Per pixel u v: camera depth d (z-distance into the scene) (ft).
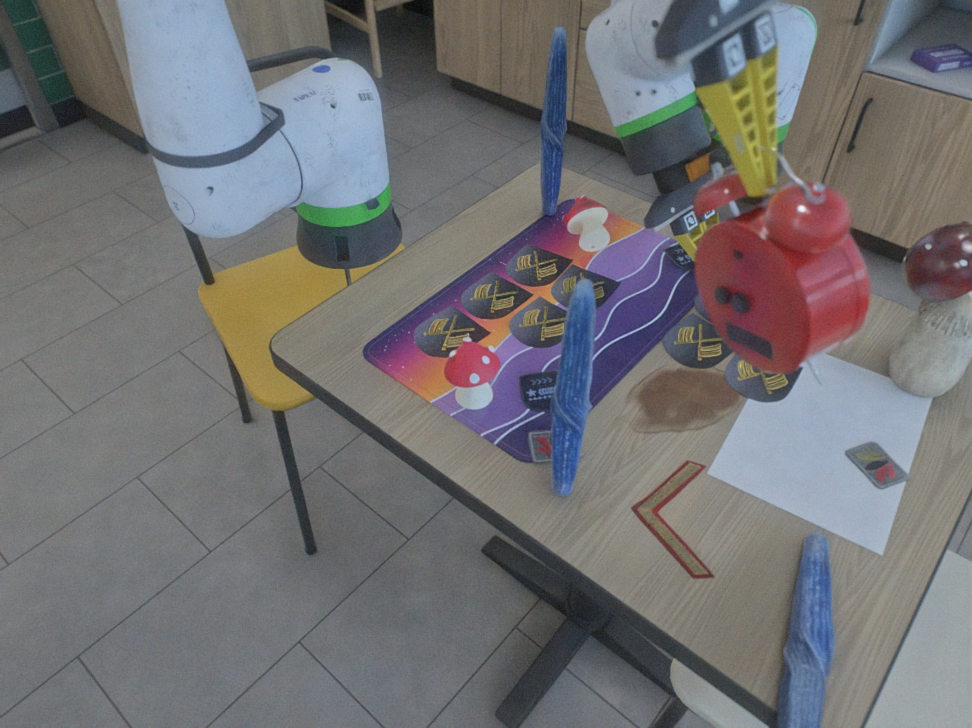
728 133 1.541
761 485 2.512
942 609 3.199
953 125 6.142
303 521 4.881
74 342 6.674
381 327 3.109
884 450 2.604
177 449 5.784
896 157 6.583
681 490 2.503
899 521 2.408
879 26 6.167
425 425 2.723
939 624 3.156
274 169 2.742
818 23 6.409
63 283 7.283
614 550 2.345
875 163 6.733
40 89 9.192
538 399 2.791
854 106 6.585
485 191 8.382
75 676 4.532
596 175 8.599
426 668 4.542
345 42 11.465
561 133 3.354
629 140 2.899
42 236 7.858
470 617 4.772
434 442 2.665
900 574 2.274
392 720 4.327
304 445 5.797
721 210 8.054
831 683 2.043
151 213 8.145
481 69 9.350
